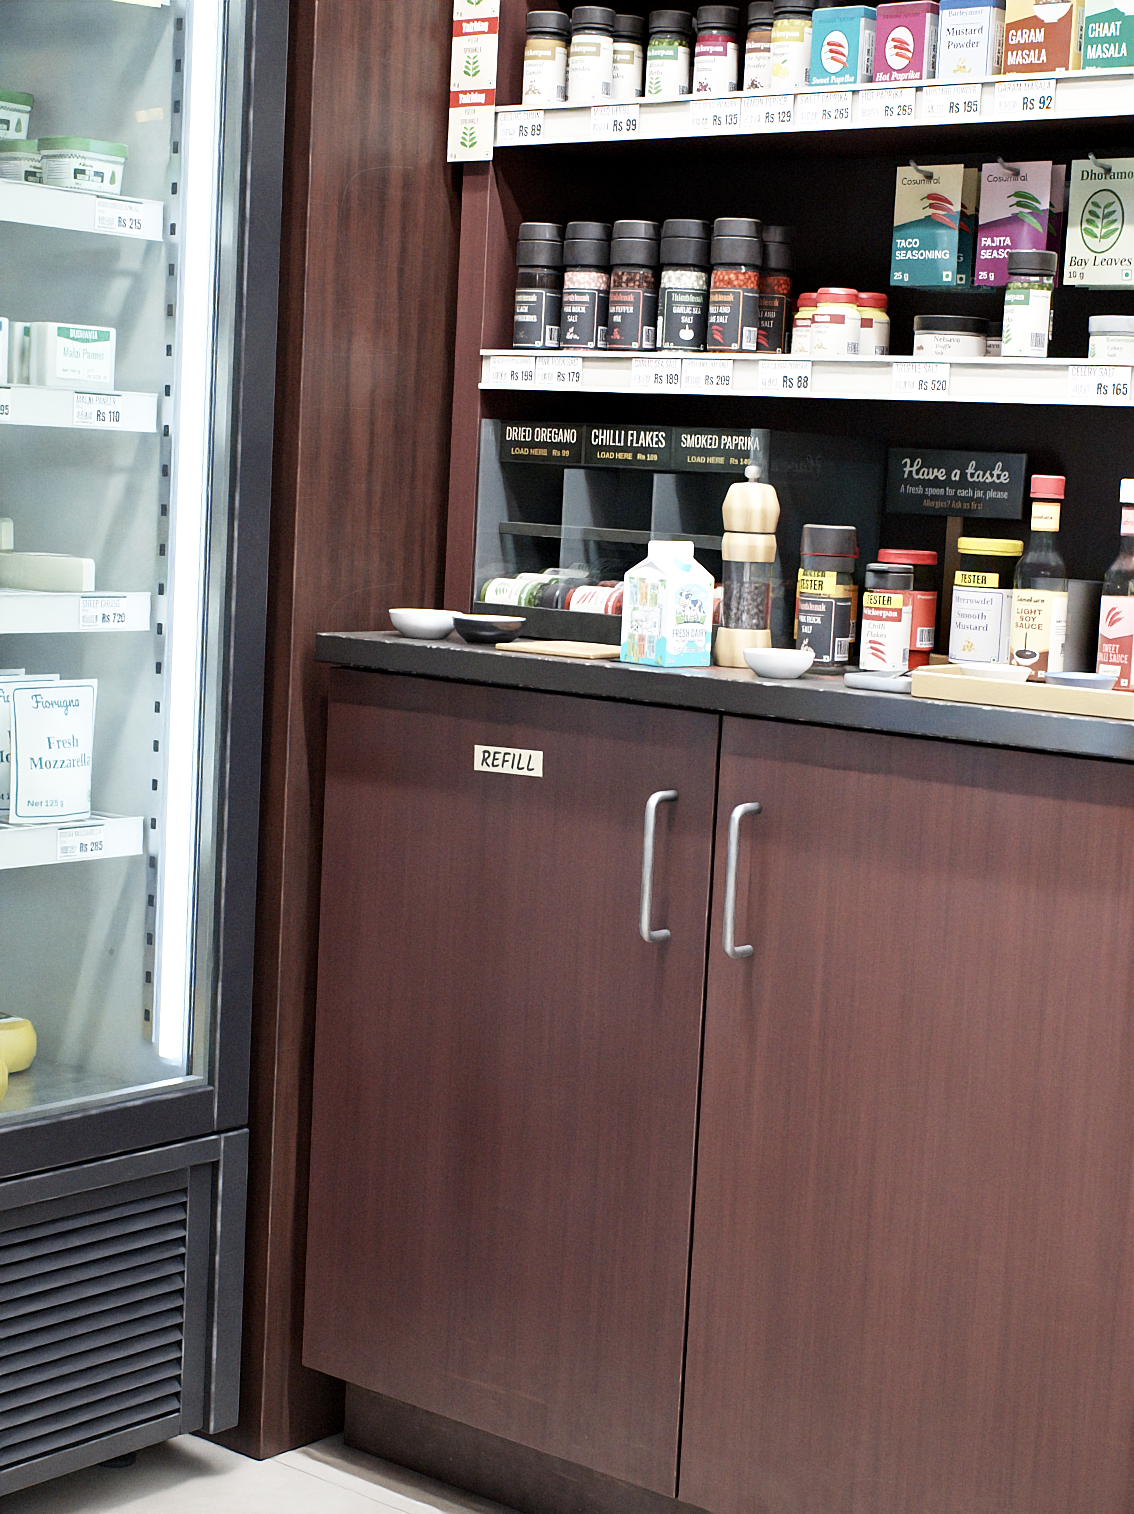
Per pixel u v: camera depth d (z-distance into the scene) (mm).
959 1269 2242
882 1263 2292
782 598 2611
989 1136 2216
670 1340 2447
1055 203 2431
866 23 2455
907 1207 2272
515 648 2531
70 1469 2558
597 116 2638
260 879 2718
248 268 2549
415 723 2610
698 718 2387
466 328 2767
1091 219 2378
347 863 2680
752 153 2740
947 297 2676
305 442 2655
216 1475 2726
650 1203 2453
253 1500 2666
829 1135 2320
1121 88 2275
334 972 2701
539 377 2704
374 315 2711
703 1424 2427
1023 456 2572
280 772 2691
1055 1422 2191
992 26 2369
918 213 2493
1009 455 2581
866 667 2391
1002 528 2650
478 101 2722
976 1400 2239
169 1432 2657
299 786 2701
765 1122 2364
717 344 2577
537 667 2478
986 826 2202
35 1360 2512
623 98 2704
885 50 2439
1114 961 2133
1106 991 2139
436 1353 2638
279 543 2674
